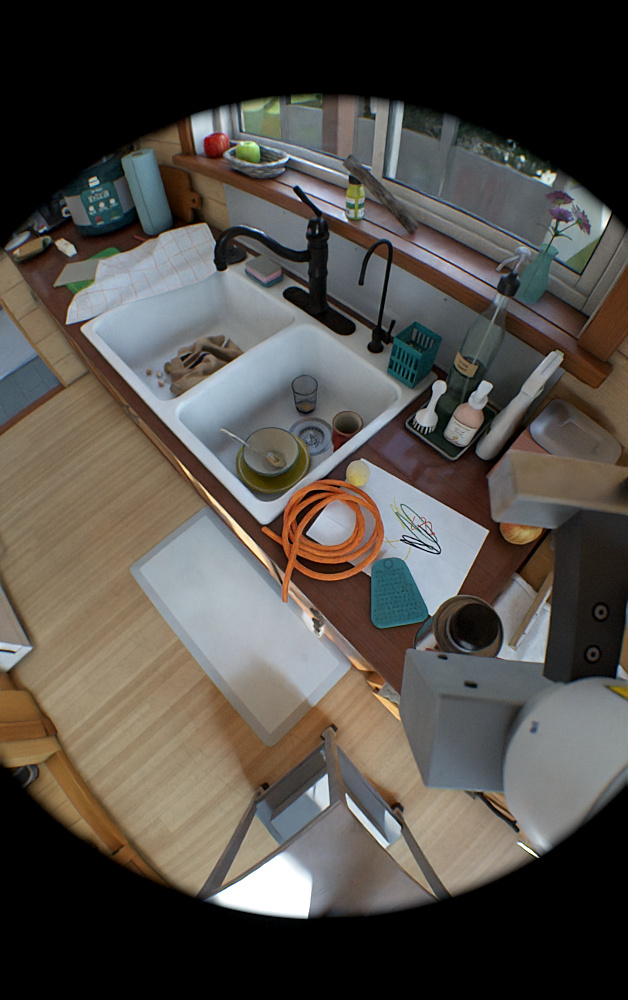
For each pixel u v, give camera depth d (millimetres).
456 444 767
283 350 933
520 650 636
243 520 703
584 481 146
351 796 1014
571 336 592
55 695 1352
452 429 741
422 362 763
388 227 723
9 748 995
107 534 1652
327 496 715
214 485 735
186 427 788
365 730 1330
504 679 175
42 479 1774
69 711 1329
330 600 641
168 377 1105
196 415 864
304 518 692
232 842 769
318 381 1057
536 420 608
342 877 508
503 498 154
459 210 668
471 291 635
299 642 1455
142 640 1458
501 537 692
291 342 934
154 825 1168
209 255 1055
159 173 1001
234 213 1032
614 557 140
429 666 188
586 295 601
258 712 1345
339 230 752
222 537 1640
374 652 605
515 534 647
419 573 661
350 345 889
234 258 1036
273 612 1504
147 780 1238
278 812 980
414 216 735
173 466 1629
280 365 962
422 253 681
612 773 81
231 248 1019
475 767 140
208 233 1066
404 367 853
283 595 681
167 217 1123
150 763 1264
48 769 1185
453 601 306
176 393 1058
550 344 588
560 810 89
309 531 694
